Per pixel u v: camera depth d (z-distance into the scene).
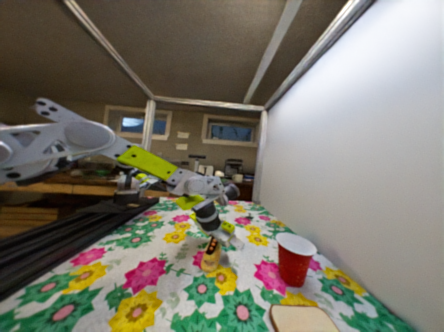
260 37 0.716
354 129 0.316
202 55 0.857
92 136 0.155
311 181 0.435
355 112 0.319
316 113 0.448
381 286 0.237
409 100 0.229
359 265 0.274
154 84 1.205
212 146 1.757
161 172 0.209
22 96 1.562
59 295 0.212
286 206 0.560
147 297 0.218
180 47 0.809
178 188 0.232
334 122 0.374
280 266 0.275
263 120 0.893
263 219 0.600
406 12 0.247
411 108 0.226
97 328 0.174
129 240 0.373
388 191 0.243
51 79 1.233
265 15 0.613
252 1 0.565
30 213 1.181
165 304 0.209
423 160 0.206
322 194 0.386
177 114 1.731
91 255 0.305
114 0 0.594
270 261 0.324
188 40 0.760
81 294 0.216
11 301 0.199
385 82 0.266
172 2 0.587
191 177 0.245
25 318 0.179
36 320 0.178
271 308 0.205
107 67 1.025
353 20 0.345
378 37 0.288
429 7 0.219
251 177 1.458
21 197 1.580
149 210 0.620
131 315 0.191
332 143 0.372
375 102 0.280
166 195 1.031
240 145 1.772
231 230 0.296
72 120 0.151
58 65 1.038
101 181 0.979
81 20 0.390
